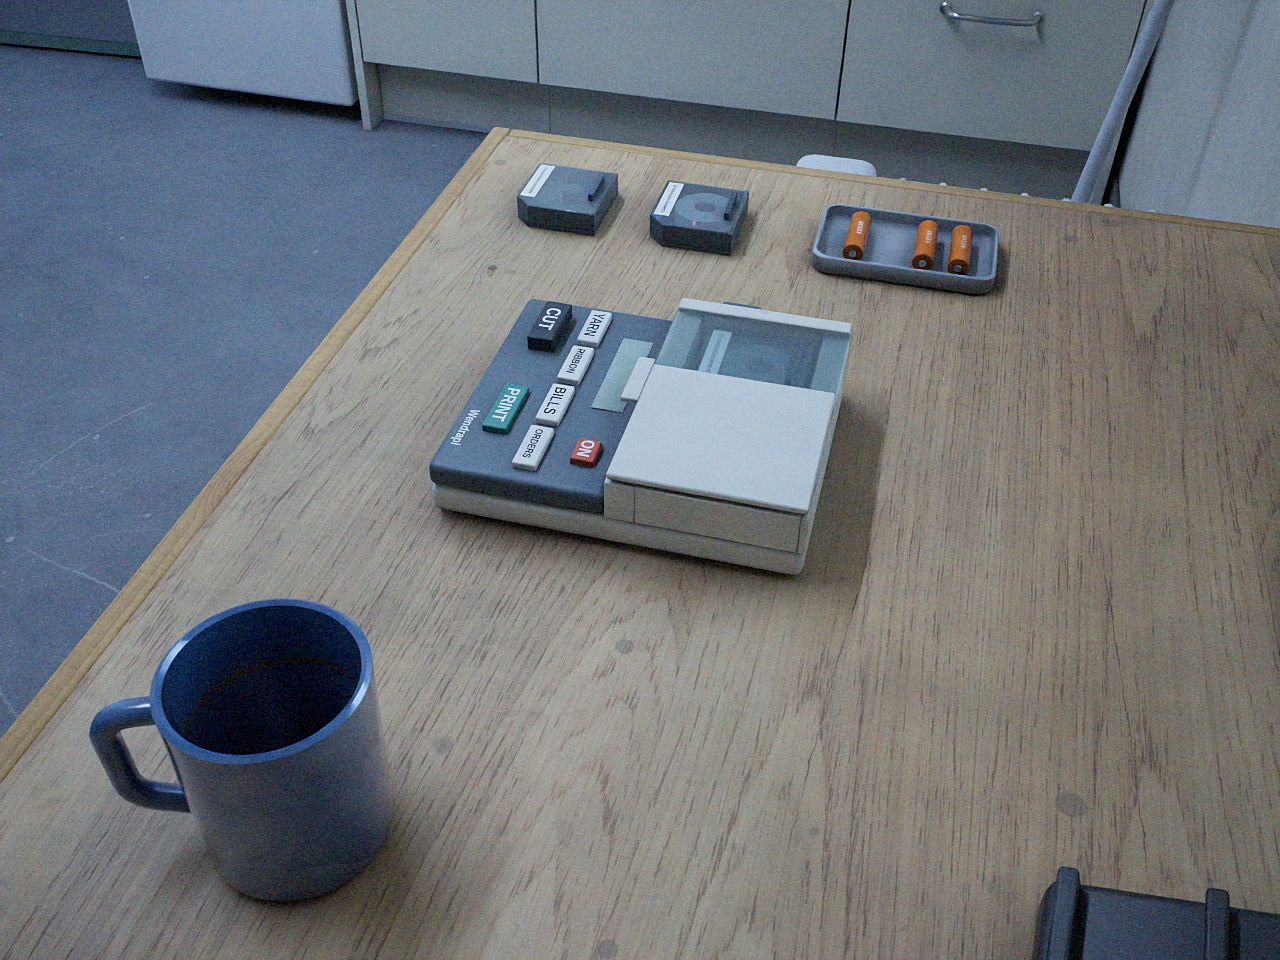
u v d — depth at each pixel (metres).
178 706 0.481
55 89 2.832
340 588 0.635
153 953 0.486
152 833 0.526
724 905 0.505
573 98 2.611
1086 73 2.262
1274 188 1.302
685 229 0.886
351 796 0.478
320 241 2.348
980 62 2.296
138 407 1.954
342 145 2.651
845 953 0.490
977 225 0.905
